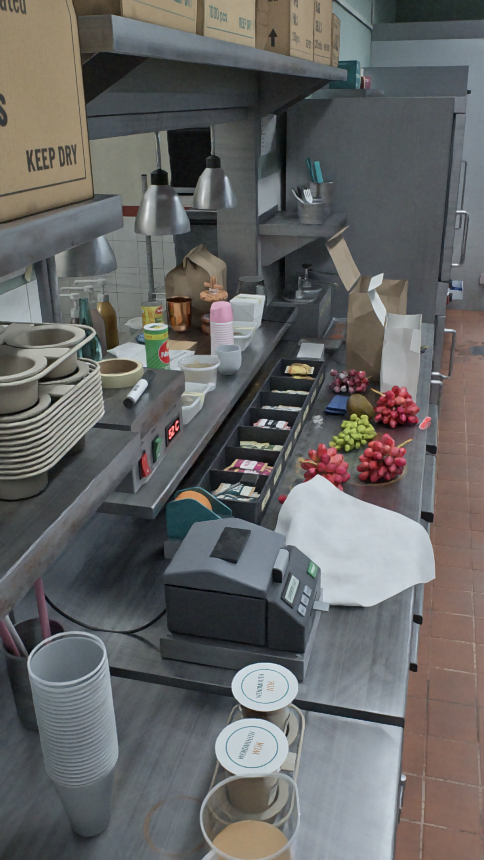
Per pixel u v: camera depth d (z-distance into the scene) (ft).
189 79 6.451
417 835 6.472
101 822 3.239
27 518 2.710
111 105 4.999
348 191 10.155
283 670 3.613
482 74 19.599
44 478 2.886
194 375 6.688
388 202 10.087
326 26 7.937
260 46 5.912
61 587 4.831
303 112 9.887
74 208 2.603
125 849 3.203
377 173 9.969
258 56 5.099
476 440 13.858
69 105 2.616
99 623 4.594
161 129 6.145
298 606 4.106
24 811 3.381
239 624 4.130
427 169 9.798
